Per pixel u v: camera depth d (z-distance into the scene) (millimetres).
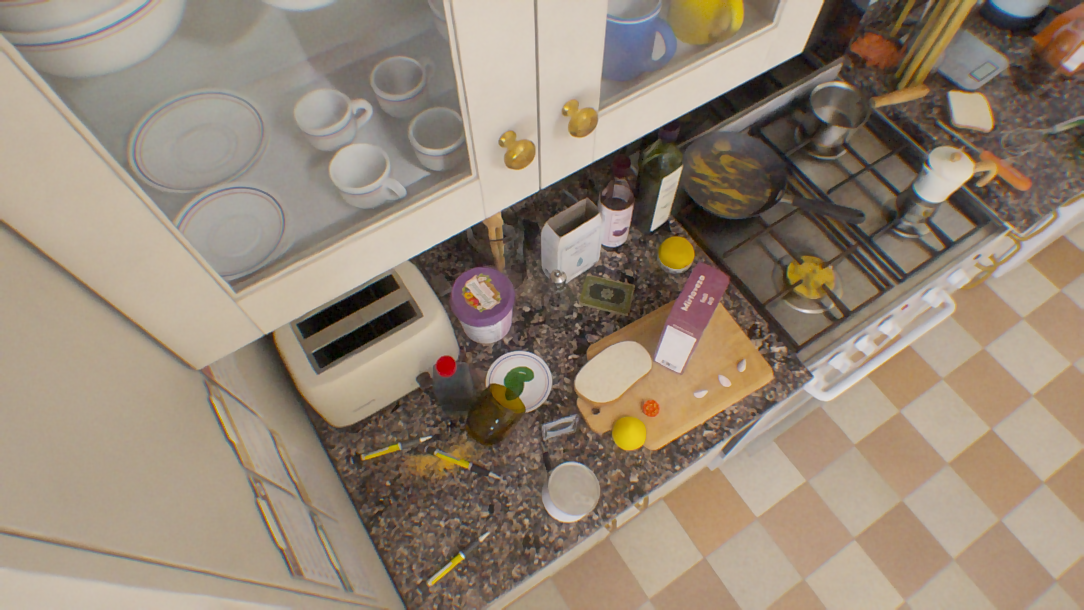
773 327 1305
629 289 1273
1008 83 1536
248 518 562
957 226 1416
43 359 378
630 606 1855
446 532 1080
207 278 558
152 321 560
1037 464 2043
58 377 383
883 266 1370
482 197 696
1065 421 2106
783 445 2064
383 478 1118
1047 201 1386
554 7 545
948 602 1866
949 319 2265
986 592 1879
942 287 1493
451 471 1124
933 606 1861
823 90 1466
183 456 499
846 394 2141
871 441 2072
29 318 389
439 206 665
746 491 2000
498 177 683
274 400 959
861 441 2072
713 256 1365
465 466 1117
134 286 520
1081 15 1482
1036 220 1365
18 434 314
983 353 2209
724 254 1340
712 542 1933
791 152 1474
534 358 1201
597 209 1172
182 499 453
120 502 370
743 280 1353
